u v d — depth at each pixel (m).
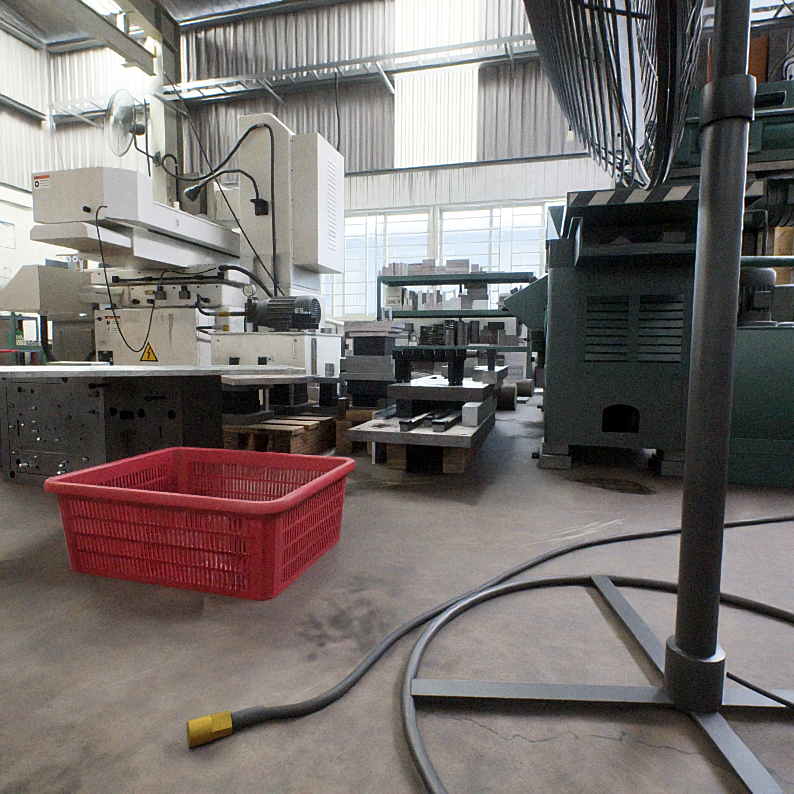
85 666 0.683
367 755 0.537
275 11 6.494
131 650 0.719
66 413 1.498
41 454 1.544
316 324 2.915
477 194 5.963
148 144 7.214
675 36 0.402
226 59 6.810
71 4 5.335
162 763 0.524
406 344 5.719
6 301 3.356
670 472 1.735
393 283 6.171
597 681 0.659
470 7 5.957
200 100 6.793
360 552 1.071
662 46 0.409
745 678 0.668
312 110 6.540
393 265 5.692
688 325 1.679
